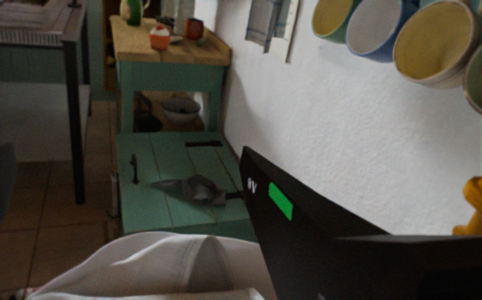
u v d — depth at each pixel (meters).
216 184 0.992
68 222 1.531
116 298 0.236
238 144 1.204
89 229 1.513
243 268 0.295
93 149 2.074
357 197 0.645
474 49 0.326
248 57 1.101
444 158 0.477
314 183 0.775
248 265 0.294
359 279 0.074
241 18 1.147
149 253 0.264
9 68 2.326
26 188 1.685
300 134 0.823
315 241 0.088
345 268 0.078
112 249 0.276
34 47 1.273
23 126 1.733
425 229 0.510
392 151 0.563
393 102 0.558
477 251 0.063
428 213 0.504
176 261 0.262
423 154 0.508
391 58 0.432
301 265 0.094
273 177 0.108
